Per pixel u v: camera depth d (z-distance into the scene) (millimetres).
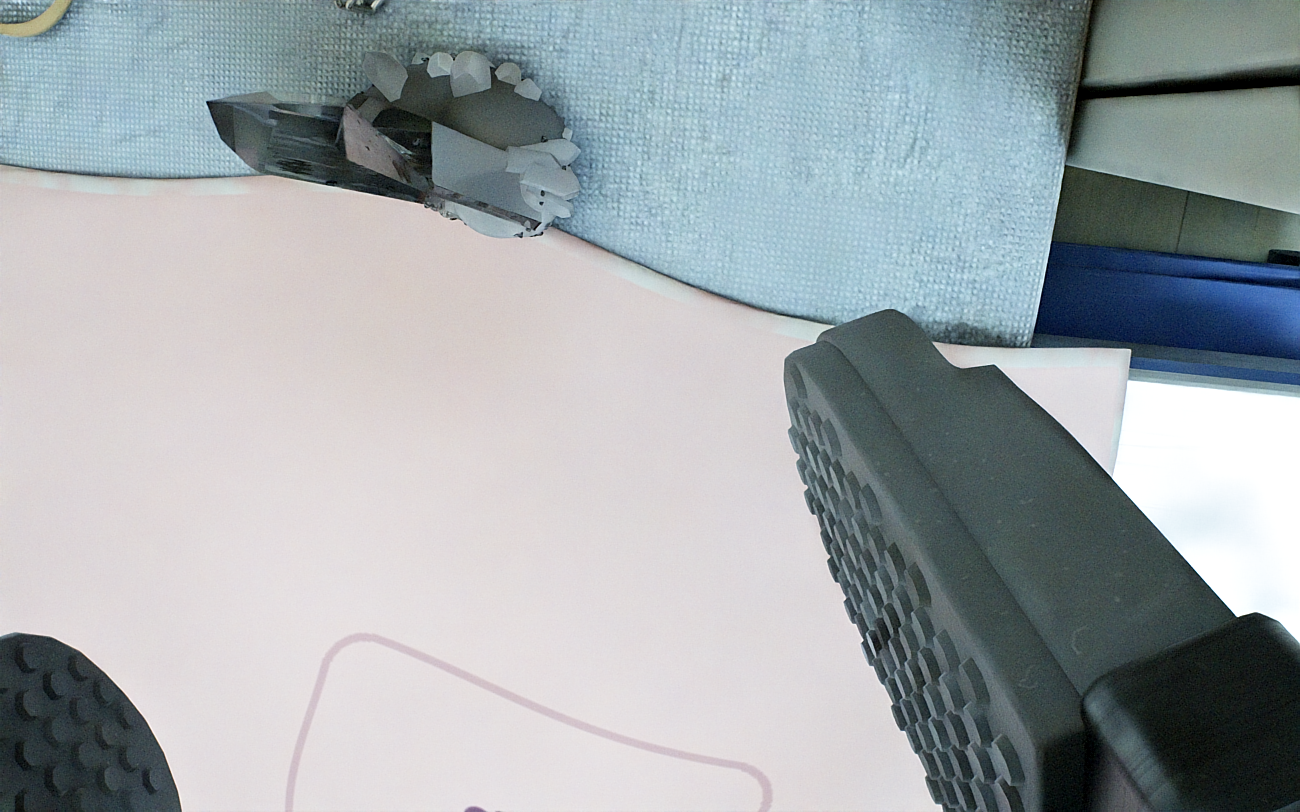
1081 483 58
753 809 268
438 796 285
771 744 260
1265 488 351
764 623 250
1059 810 50
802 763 260
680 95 216
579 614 258
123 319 255
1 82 241
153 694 291
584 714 268
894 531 64
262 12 225
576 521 250
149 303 252
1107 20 190
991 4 199
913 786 253
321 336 247
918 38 204
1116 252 764
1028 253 214
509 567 257
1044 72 201
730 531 244
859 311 224
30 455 274
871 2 203
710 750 264
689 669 258
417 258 236
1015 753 51
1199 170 138
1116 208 943
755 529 243
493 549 257
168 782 102
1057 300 770
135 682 290
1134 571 51
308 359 249
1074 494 57
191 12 228
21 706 83
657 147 220
